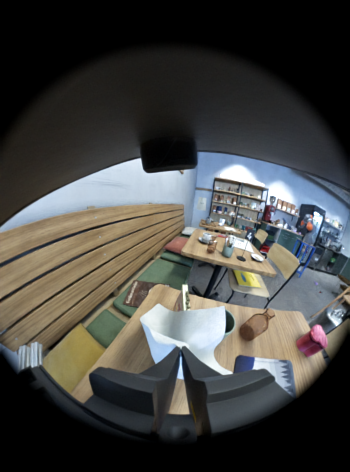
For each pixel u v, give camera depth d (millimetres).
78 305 297
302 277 1108
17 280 90
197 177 2633
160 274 765
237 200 2380
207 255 519
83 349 165
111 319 384
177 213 1484
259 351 99
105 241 450
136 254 693
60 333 181
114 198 493
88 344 194
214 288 1163
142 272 836
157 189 895
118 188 497
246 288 622
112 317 395
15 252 94
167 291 289
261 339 123
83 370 99
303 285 903
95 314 416
